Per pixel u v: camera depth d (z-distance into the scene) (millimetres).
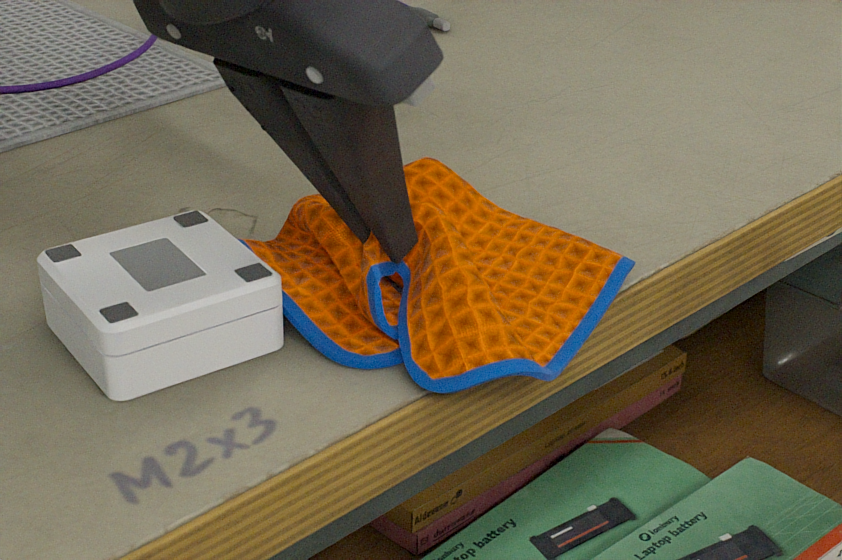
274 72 413
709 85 736
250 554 426
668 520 1128
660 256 558
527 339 493
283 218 586
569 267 529
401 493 535
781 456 1301
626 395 1312
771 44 798
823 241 726
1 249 558
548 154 650
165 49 772
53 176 622
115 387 456
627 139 668
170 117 687
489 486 1203
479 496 1201
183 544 402
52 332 500
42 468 426
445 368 461
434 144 660
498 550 1134
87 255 490
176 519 405
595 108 704
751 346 1480
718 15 846
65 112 685
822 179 627
